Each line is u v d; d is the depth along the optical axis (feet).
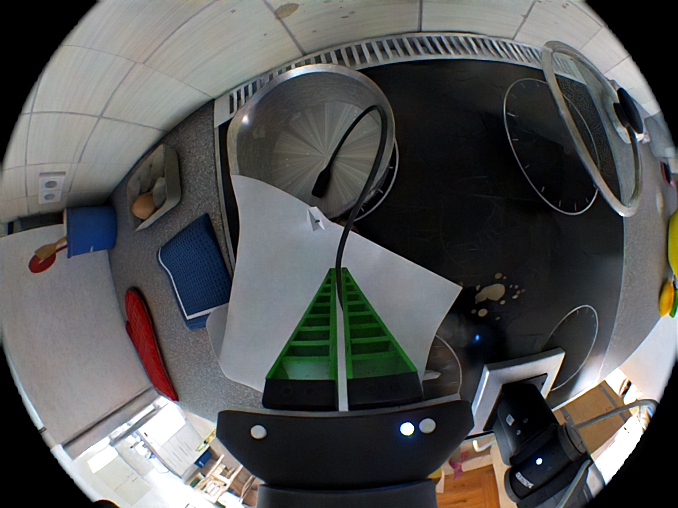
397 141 0.651
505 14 0.281
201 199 0.868
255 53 0.583
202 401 1.157
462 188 0.626
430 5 0.375
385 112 0.449
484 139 0.577
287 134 0.712
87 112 0.305
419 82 0.593
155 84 0.483
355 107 0.646
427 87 0.590
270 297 0.547
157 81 0.474
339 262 0.514
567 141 0.466
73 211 0.708
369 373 0.324
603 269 0.479
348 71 0.440
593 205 0.468
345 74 0.452
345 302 0.425
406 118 0.630
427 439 0.173
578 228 0.513
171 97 0.622
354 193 0.693
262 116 0.582
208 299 0.916
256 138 0.621
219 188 0.830
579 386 0.542
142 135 0.761
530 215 0.574
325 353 0.343
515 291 0.624
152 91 0.511
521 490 0.189
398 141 0.650
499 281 0.636
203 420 6.306
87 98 0.241
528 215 0.577
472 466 3.908
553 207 0.540
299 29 0.508
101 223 0.984
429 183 0.650
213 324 0.797
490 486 2.781
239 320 0.528
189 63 0.481
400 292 0.718
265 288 0.535
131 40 0.185
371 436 0.186
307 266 0.569
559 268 0.561
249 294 0.526
